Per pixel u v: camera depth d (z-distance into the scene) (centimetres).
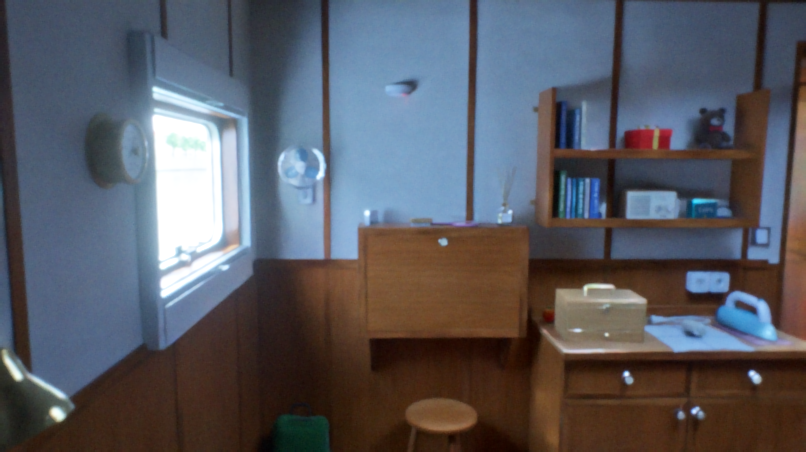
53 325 93.5
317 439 235.1
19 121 84.7
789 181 245.1
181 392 151.6
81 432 102.2
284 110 235.7
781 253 248.7
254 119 235.8
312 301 245.3
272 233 241.4
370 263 225.1
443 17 233.2
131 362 120.1
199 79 153.5
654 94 239.3
